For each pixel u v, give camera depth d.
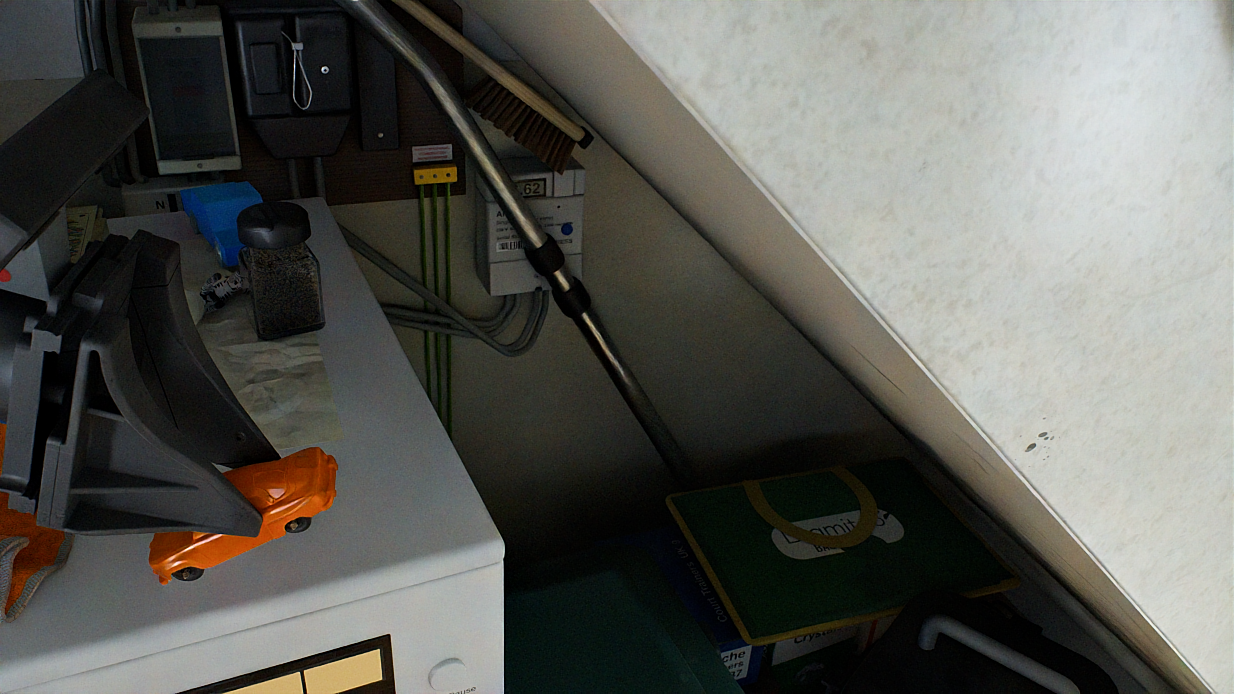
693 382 1.596
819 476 1.528
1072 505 0.460
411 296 1.331
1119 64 0.334
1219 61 0.351
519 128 1.200
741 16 0.273
